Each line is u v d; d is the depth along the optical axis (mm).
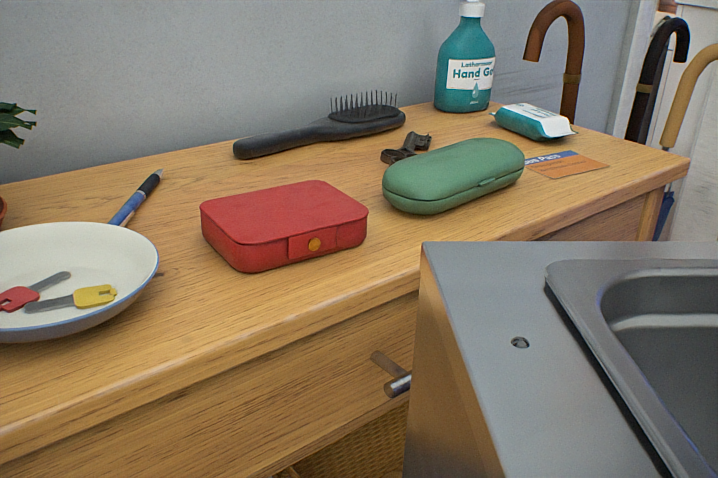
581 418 216
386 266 482
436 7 884
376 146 726
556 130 758
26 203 554
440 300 283
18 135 605
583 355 247
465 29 825
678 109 903
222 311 420
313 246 473
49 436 336
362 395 525
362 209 502
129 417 385
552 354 247
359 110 773
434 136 767
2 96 585
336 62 810
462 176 561
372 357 512
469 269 303
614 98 1263
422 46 894
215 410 428
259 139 674
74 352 375
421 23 877
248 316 416
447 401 275
